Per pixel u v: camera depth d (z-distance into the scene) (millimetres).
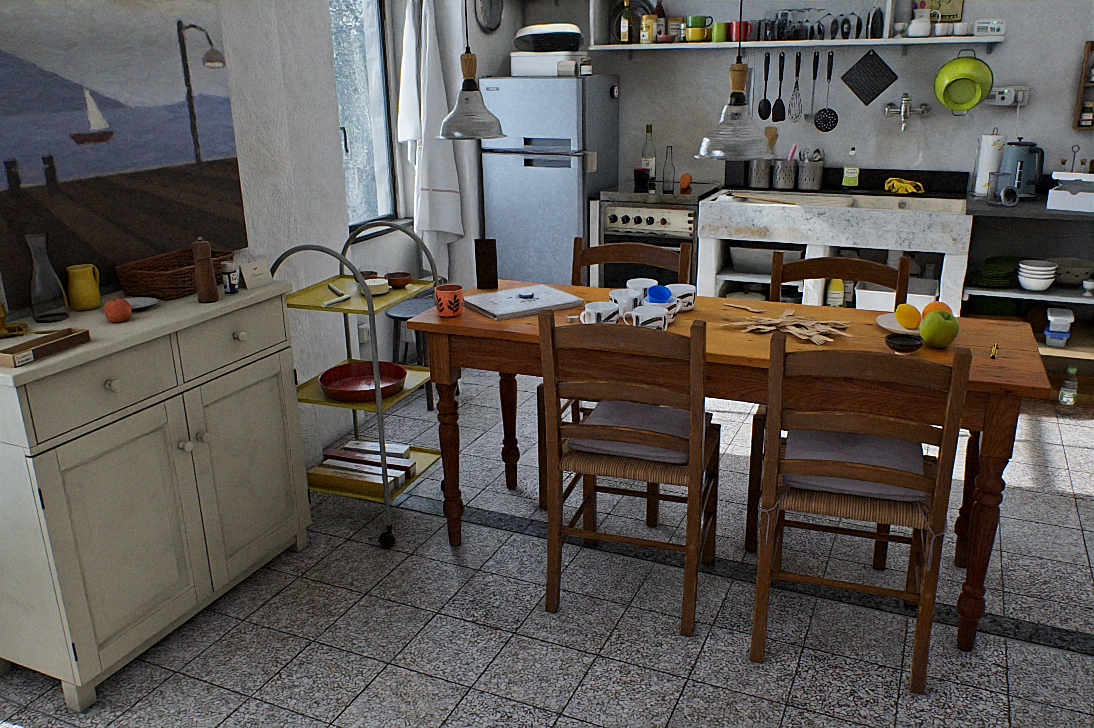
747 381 2391
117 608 2262
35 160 2320
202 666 2394
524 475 3462
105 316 2354
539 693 2270
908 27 4009
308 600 2680
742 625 2528
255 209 3112
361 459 3146
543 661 2391
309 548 2967
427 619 2579
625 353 2502
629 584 2734
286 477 2812
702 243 4302
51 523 2060
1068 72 3975
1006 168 3942
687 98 4690
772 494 2259
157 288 2605
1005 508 3150
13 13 2222
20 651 2257
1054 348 3833
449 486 2889
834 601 2637
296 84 3330
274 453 2740
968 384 2144
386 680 2328
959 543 2770
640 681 2308
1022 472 3418
